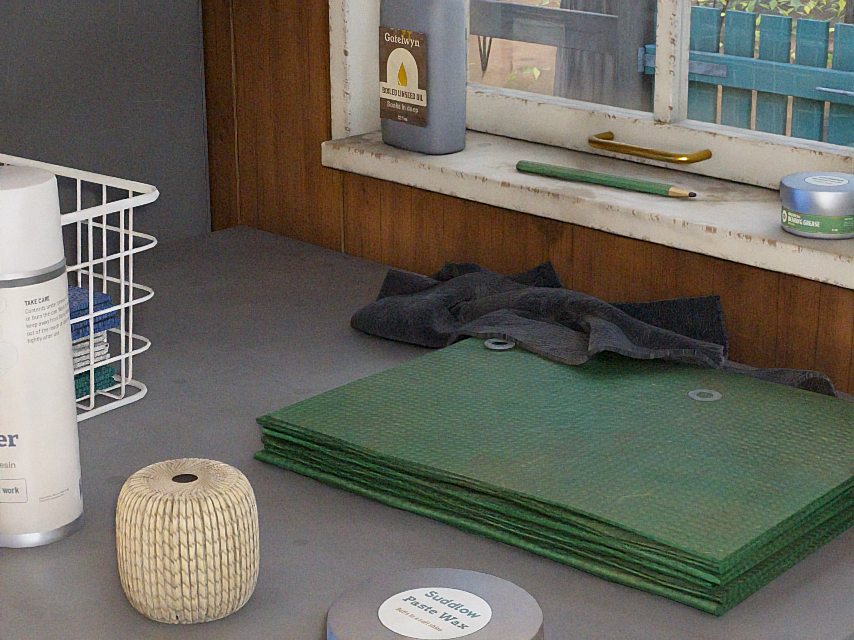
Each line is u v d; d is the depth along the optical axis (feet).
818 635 3.055
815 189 4.068
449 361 4.092
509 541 3.377
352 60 5.163
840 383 4.219
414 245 5.169
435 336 4.448
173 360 4.443
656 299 4.566
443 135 4.937
